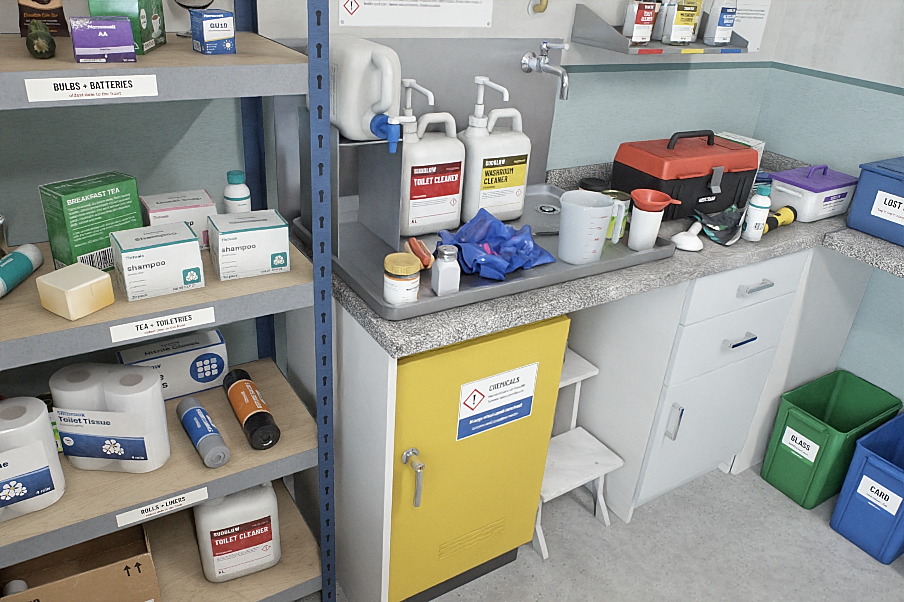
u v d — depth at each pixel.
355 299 1.368
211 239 1.301
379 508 1.467
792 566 2.004
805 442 2.161
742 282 1.832
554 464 1.987
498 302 1.401
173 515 1.813
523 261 1.459
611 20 1.951
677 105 2.252
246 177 1.556
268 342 1.776
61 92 0.951
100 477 1.364
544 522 2.094
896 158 2.007
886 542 1.998
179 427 1.519
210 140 1.496
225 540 1.575
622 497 2.103
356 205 1.704
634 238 1.677
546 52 1.789
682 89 2.232
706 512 2.181
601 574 1.932
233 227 1.268
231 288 1.264
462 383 1.456
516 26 1.791
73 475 1.363
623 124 2.155
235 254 1.278
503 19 1.761
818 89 2.302
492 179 1.708
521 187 1.773
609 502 2.161
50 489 1.268
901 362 2.245
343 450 1.592
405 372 1.353
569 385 2.101
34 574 1.609
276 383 1.694
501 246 1.581
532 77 1.884
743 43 1.987
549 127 1.994
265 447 1.473
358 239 1.626
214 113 1.476
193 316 1.204
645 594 1.881
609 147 2.166
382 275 1.462
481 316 1.343
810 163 2.377
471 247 1.489
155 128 1.425
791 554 2.046
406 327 1.284
